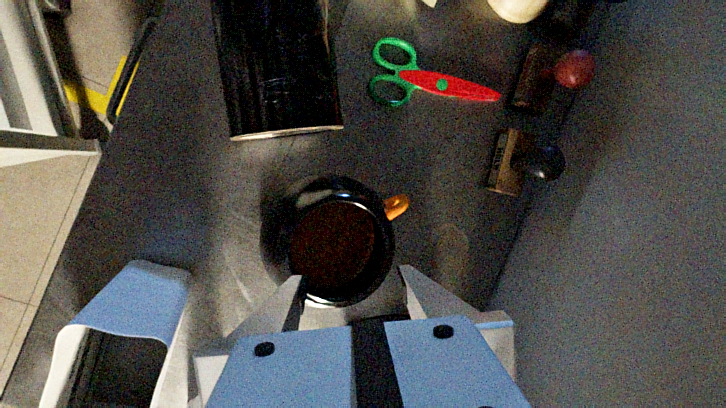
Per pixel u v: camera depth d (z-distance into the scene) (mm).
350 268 403
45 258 1147
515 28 432
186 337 384
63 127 935
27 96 911
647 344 298
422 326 138
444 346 124
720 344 260
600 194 384
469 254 447
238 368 123
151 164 361
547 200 443
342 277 402
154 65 354
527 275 428
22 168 1112
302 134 380
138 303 276
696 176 312
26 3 906
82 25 1111
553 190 441
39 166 1121
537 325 393
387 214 356
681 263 298
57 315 356
